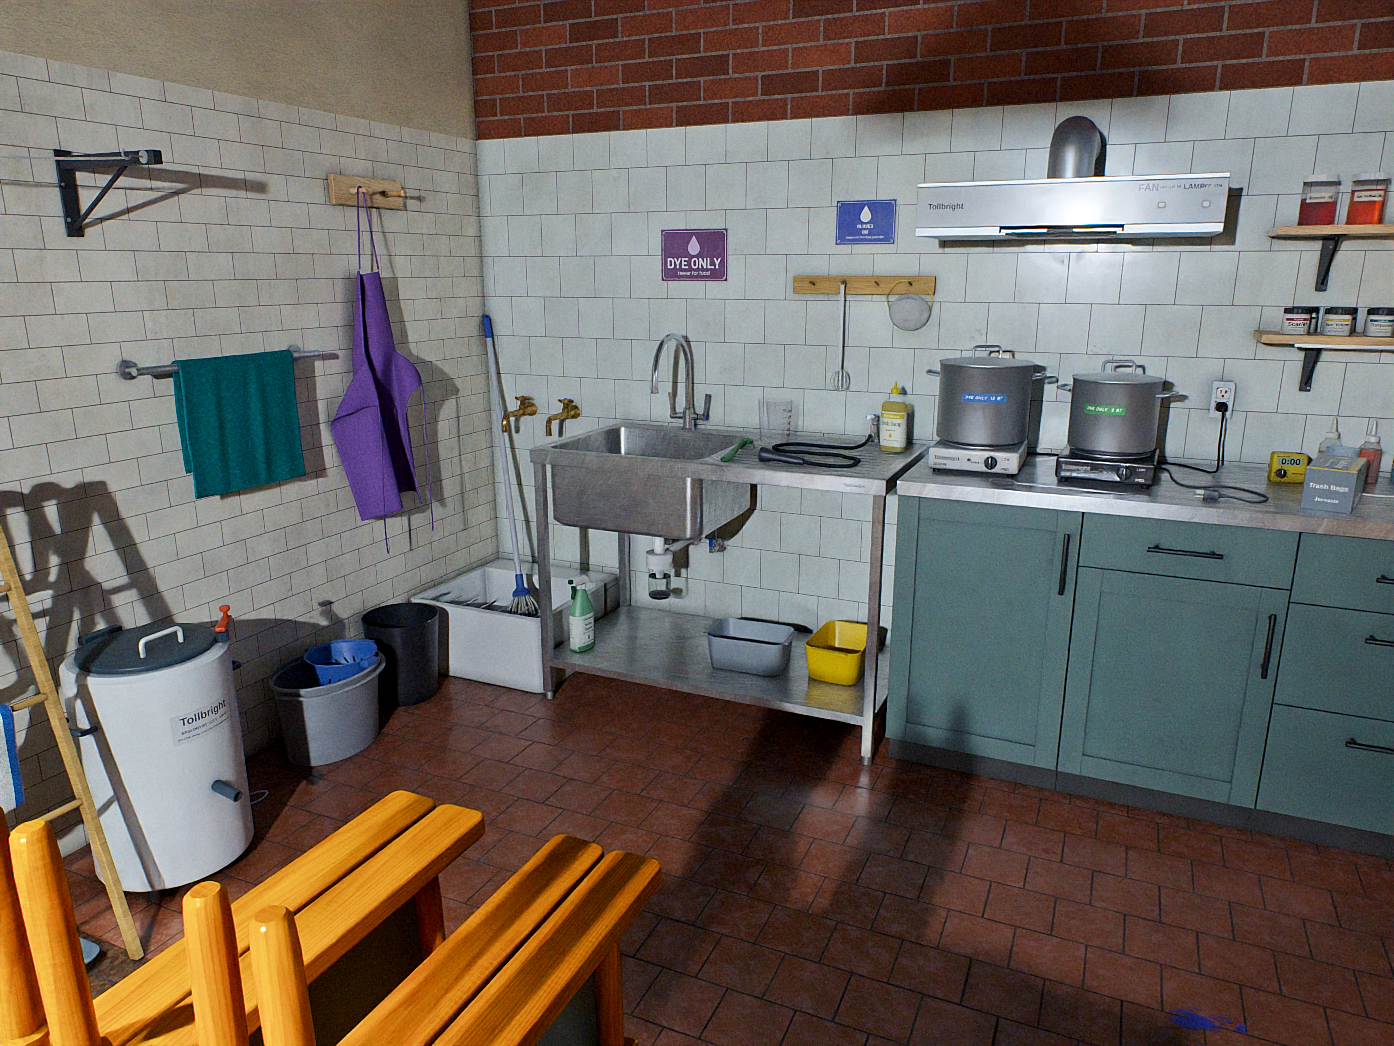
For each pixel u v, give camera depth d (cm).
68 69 230.1
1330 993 202.0
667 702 337.9
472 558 395.4
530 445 392.3
